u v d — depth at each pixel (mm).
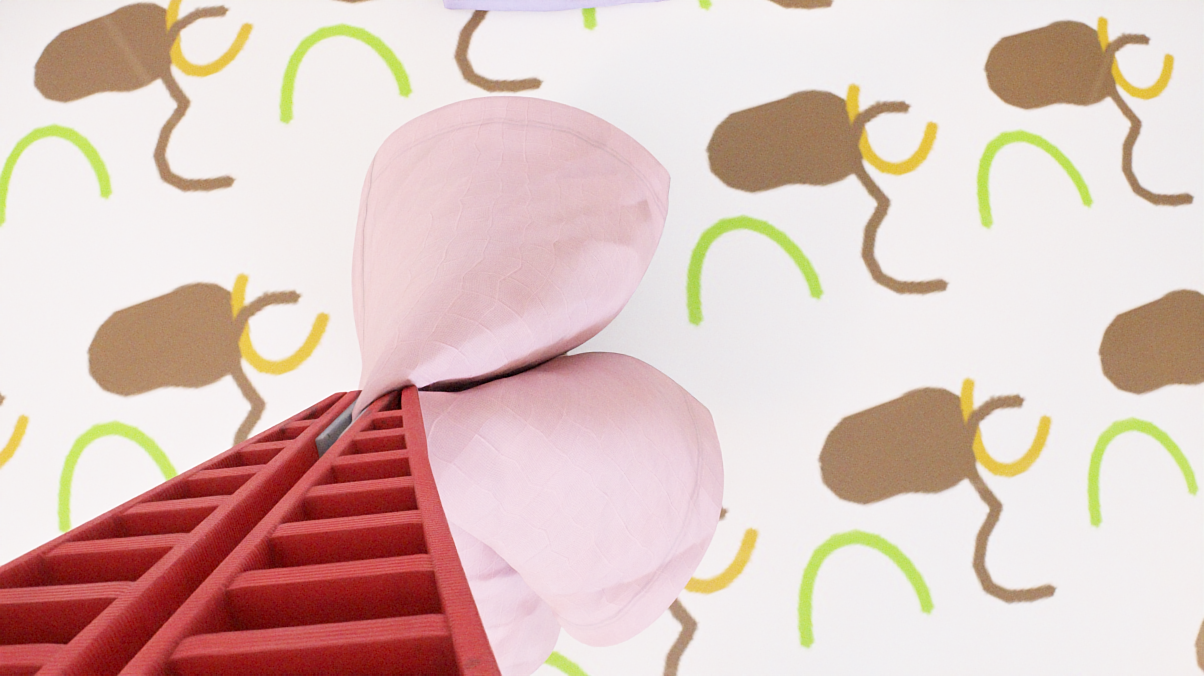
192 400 289
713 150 311
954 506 296
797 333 303
